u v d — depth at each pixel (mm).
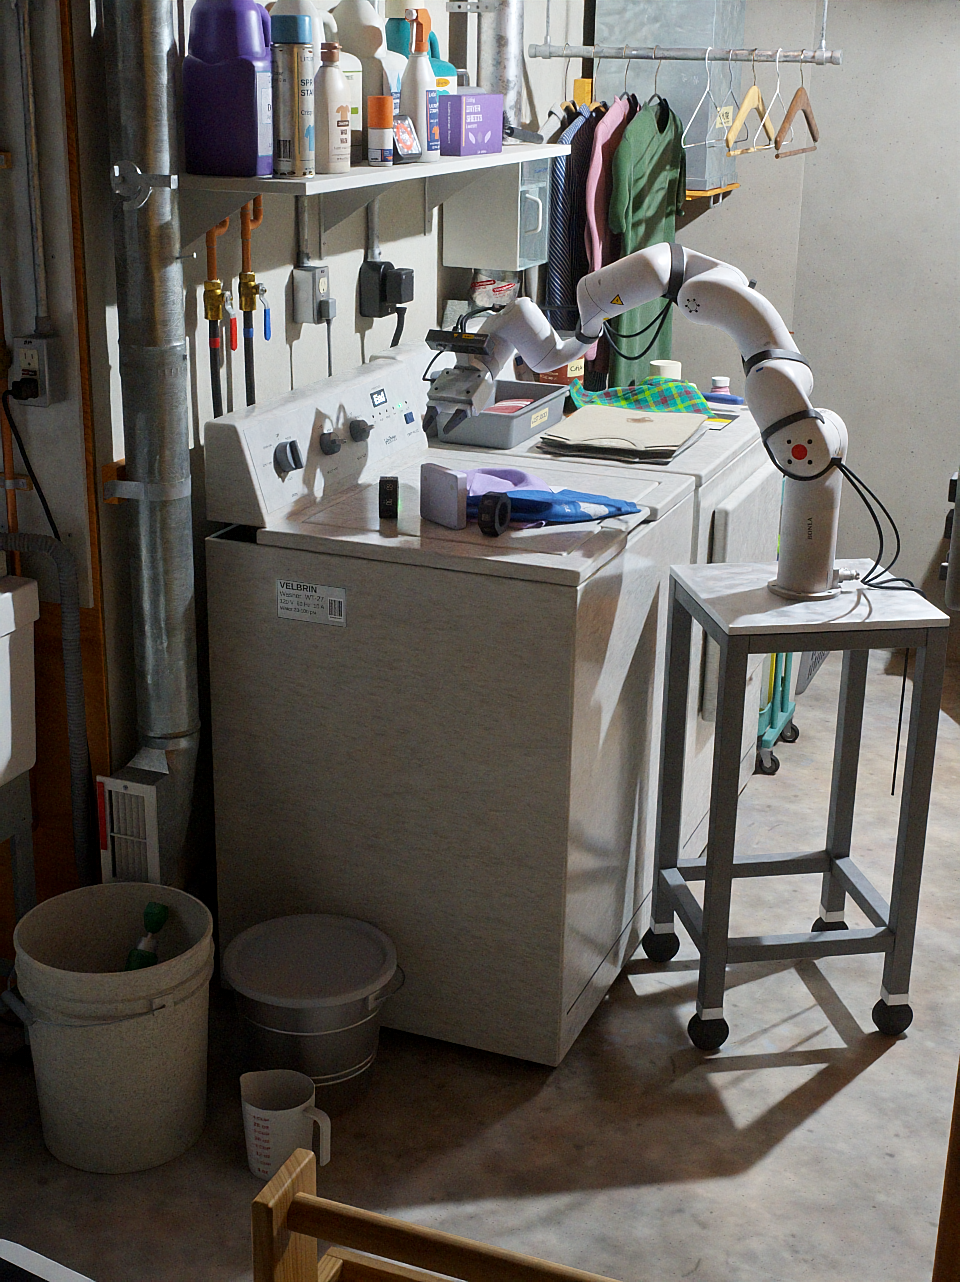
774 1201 2689
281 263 3250
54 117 2590
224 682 2996
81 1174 2723
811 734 4512
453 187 3785
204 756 3235
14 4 2553
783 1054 3080
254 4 2693
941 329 4813
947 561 1071
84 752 2873
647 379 3934
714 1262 2552
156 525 2775
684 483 3228
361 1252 2559
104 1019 2610
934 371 4853
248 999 2796
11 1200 2659
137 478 2756
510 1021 2980
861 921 3553
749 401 2843
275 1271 1076
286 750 2989
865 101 4711
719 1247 2584
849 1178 2746
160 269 2651
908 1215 2662
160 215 2627
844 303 4891
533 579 2718
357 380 3242
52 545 2755
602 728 2932
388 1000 3065
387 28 3291
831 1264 2552
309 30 2645
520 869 2883
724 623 2842
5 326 2733
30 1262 1477
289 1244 1090
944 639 2895
